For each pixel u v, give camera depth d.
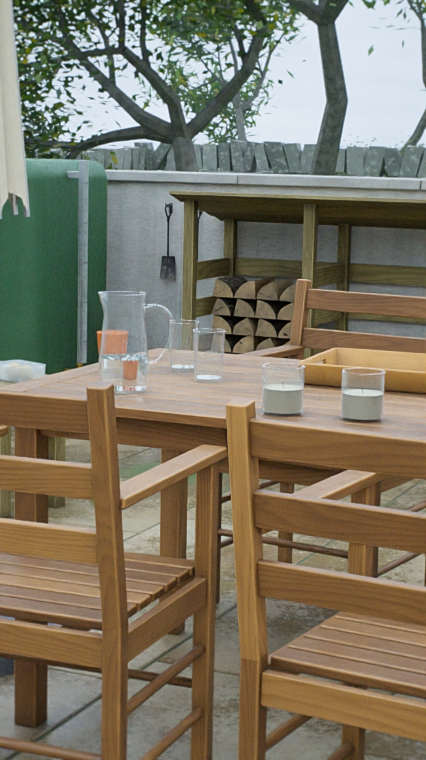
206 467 2.838
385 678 2.282
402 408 3.039
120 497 2.439
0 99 3.460
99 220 7.063
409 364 3.514
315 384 3.312
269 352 4.240
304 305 4.401
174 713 3.330
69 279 6.848
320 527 2.227
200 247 7.177
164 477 2.595
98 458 2.397
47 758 3.069
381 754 3.130
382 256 6.804
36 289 6.627
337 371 3.283
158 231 7.259
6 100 3.500
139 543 4.764
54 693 3.436
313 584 2.263
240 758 2.383
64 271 6.800
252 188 7.025
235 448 2.250
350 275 6.848
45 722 3.261
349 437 2.158
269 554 4.667
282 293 6.616
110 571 2.453
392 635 2.487
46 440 3.166
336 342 4.347
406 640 2.463
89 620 2.543
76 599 2.648
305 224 6.397
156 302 7.314
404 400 3.136
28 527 2.500
